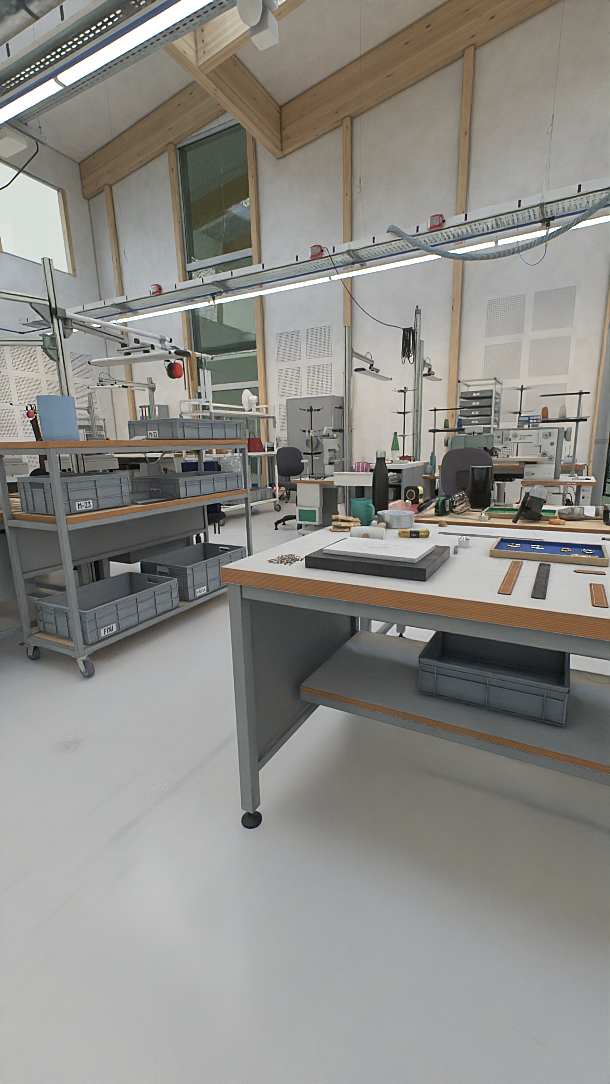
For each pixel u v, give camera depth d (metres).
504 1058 0.839
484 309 6.730
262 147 7.805
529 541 1.313
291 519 5.883
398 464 4.369
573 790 1.445
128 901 1.130
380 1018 0.896
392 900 1.115
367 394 7.786
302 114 7.288
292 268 5.966
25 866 1.233
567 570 1.078
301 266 5.906
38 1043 0.877
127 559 3.071
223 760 1.610
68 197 9.405
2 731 1.815
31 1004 0.936
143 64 7.609
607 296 6.053
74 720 1.871
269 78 6.894
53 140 8.891
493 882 1.155
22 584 2.305
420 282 7.061
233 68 6.444
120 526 2.795
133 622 2.451
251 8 2.413
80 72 2.794
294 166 7.616
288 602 1.119
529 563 1.144
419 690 1.431
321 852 1.245
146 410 9.789
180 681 2.152
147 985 0.959
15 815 1.402
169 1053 0.855
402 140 6.810
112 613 2.321
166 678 2.183
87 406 8.081
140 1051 0.859
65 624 2.294
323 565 1.127
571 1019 0.892
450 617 0.936
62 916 1.101
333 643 1.755
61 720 1.874
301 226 7.754
